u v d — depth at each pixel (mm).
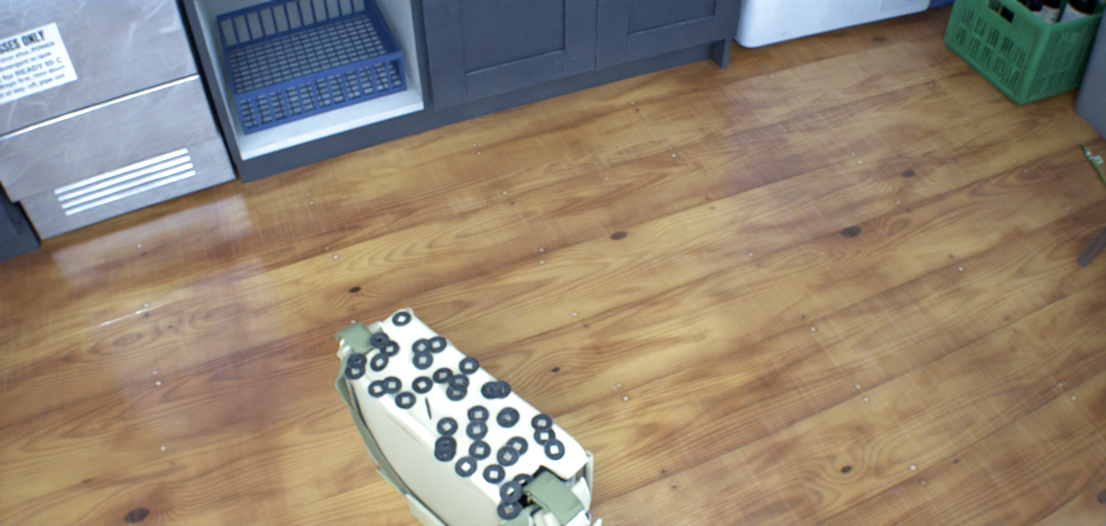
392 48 1807
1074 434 1342
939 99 1975
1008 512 1251
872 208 1715
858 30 2175
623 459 1337
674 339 1495
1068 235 1665
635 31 1838
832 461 1327
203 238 1668
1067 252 1632
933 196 1741
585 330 1509
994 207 1720
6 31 1277
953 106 1957
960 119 1923
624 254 1630
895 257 1623
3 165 1439
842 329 1506
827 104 1950
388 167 1803
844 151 1836
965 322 1512
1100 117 1880
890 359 1459
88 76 1404
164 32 1415
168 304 1552
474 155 1825
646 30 1841
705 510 1275
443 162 1811
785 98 1963
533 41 1751
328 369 1454
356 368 1102
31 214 1589
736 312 1534
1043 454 1319
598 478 1315
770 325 1514
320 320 1526
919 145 1854
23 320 1523
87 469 1310
